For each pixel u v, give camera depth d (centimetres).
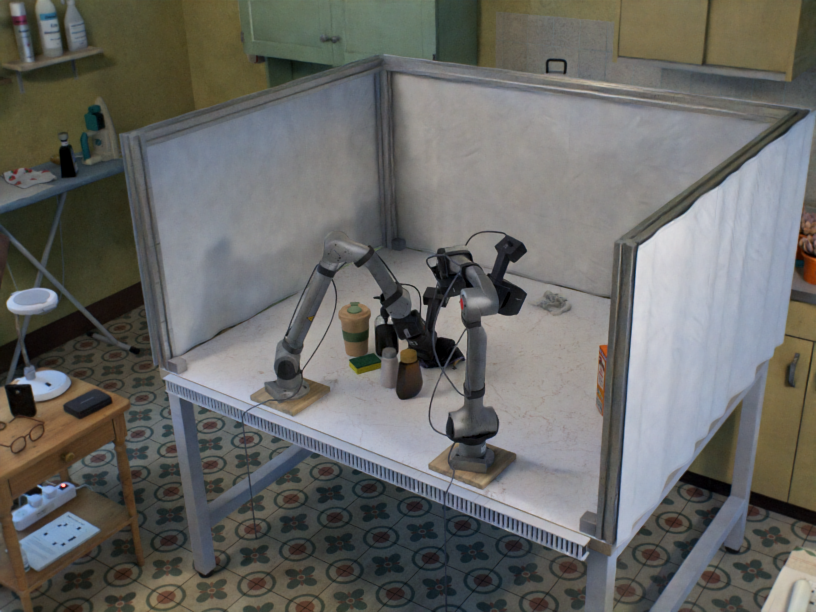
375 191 361.8
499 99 325.3
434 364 288.3
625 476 210.0
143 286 283.2
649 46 335.9
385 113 347.6
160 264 278.9
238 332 312.3
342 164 342.2
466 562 328.8
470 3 393.0
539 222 332.4
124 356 462.1
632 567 324.7
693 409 238.0
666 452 230.0
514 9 389.3
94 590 321.0
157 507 359.2
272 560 332.0
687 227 204.9
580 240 326.9
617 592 314.4
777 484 335.9
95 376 445.9
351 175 347.2
